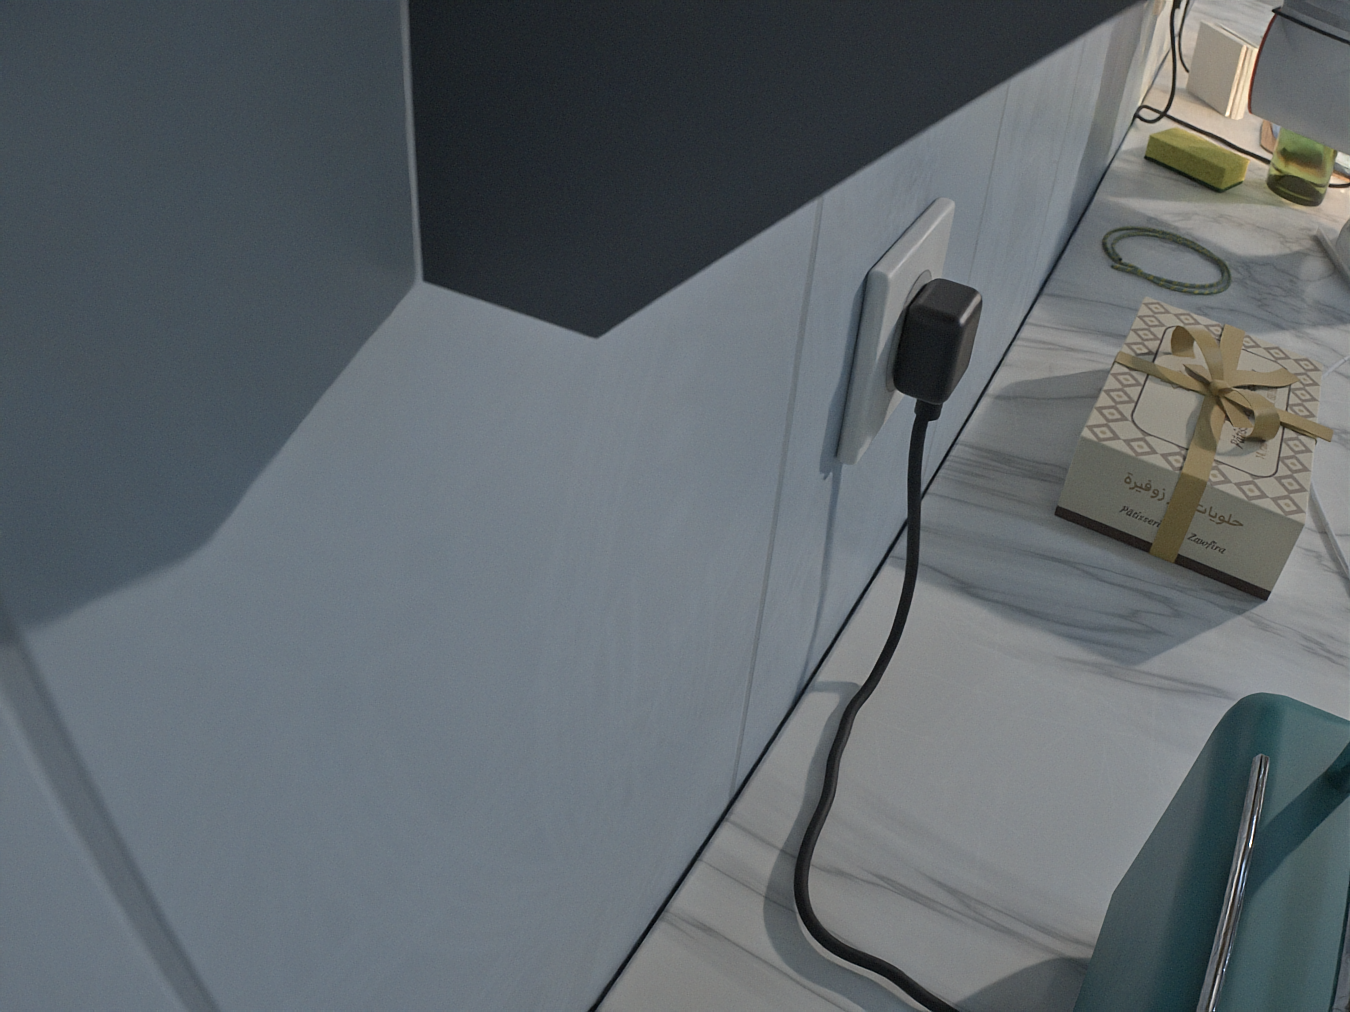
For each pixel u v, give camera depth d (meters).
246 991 0.184
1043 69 0.579
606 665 0.290
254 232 0.130
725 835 0.470
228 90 0.117
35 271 0.103
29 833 0.125
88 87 0.100
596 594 0.267
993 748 0.512
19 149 0.095
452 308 0.174
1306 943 0.262
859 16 0.108
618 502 0.260
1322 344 0.850
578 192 0.138
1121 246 0.961
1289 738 0.321
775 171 0.123
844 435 0.425
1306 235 1.035
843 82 0.113
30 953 0.130
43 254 0.103
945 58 0.106
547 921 0.322
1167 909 0.298
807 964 0.422
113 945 0.146
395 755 0.206
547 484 0.224
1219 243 0.990
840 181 0.120
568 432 0.225
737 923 0.436
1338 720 0.330
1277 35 0.916
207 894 0.165
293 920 0.191
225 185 0.123
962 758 0.507
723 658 0.391
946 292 0.420
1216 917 0.274
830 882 0.453
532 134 0.137
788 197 0.124
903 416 0.532
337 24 0.128
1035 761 0.506
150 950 0.155
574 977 0.371
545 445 0.218
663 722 0.354
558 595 0.248
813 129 0.118
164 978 0.160
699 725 0.395
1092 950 0.426
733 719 0.438
